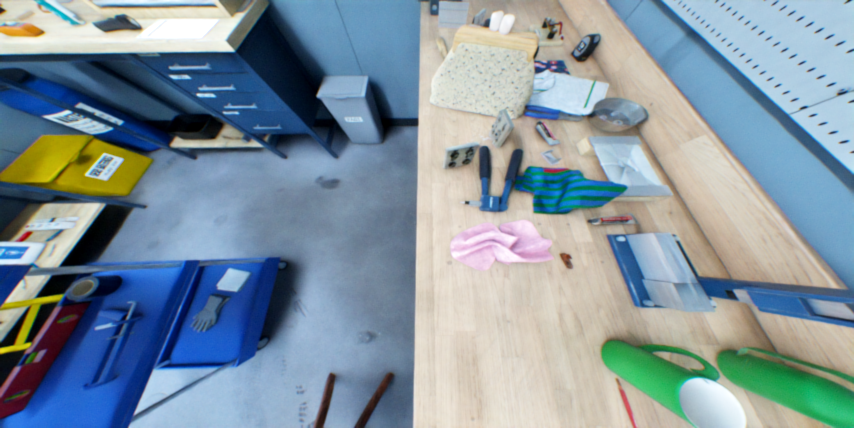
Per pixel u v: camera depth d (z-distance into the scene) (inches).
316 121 63.68
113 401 20.90
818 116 9.97
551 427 10.08
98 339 23.28
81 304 24.29
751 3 12.00
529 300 12.56
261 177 57.99
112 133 53.78
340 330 41.46
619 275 13.15
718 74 13.87
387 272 46.32
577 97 20.43
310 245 49.23
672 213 14.99
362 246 49.00
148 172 59.14
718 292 10.50
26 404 20.82
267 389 37.50
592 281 13.01
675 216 14.89
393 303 43.53
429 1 30.10
